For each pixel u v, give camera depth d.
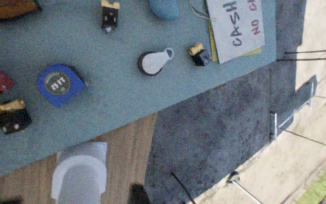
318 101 2.858
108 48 0.342
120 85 0.372
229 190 2.116
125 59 0.364
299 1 1.881
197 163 1.678
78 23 0.304
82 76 0.331
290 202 3.468
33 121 0.306
